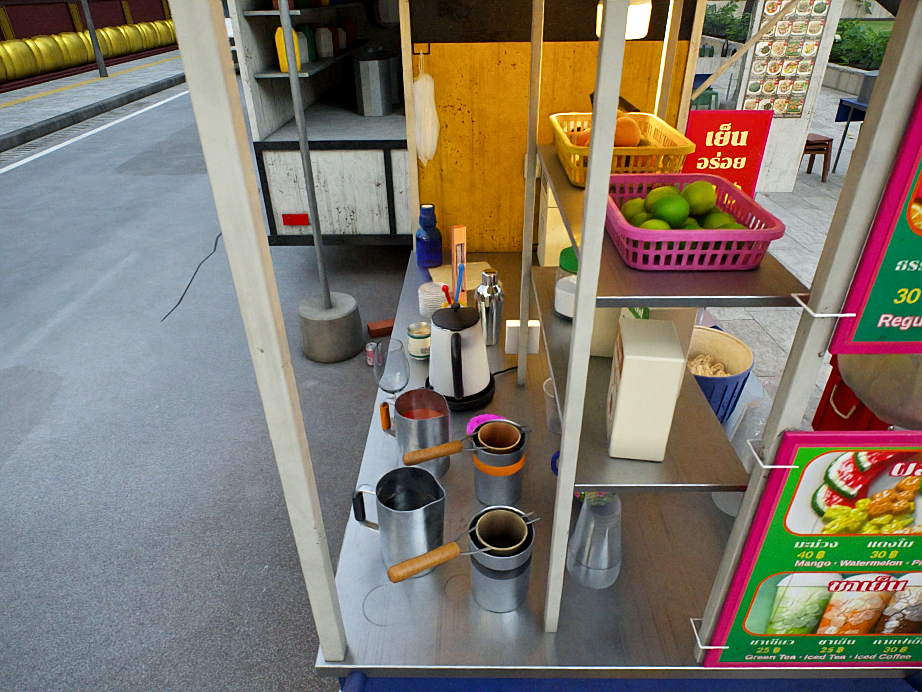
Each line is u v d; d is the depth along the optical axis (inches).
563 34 75.96
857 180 20.64
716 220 28.61
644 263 27.84
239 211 21.44
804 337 24.07
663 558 42.63
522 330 57.92
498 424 46.95
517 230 89.92
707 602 39.53
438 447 43.83
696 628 37.94
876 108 19.61
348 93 201.04
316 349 124.82
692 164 84.33
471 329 54.84
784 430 26.34
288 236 150.92
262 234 22.68
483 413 57.37
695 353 59.58
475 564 37.78
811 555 30.12
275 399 25.88
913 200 20.45
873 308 22.67
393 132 146.12
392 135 143.19
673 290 25.72
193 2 17.98
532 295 78.90
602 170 22.47
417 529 39.20
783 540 29.56
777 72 130.60
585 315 25.76
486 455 44.37
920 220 20.82
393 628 38.25
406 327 71.97
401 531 39.13
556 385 38.78
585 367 27.17
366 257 175.18
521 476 46.61
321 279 122.52
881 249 21.43
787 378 25.40
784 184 143.68
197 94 19.37
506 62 77.78
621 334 31.22
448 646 37.16
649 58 77.26
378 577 41.59
